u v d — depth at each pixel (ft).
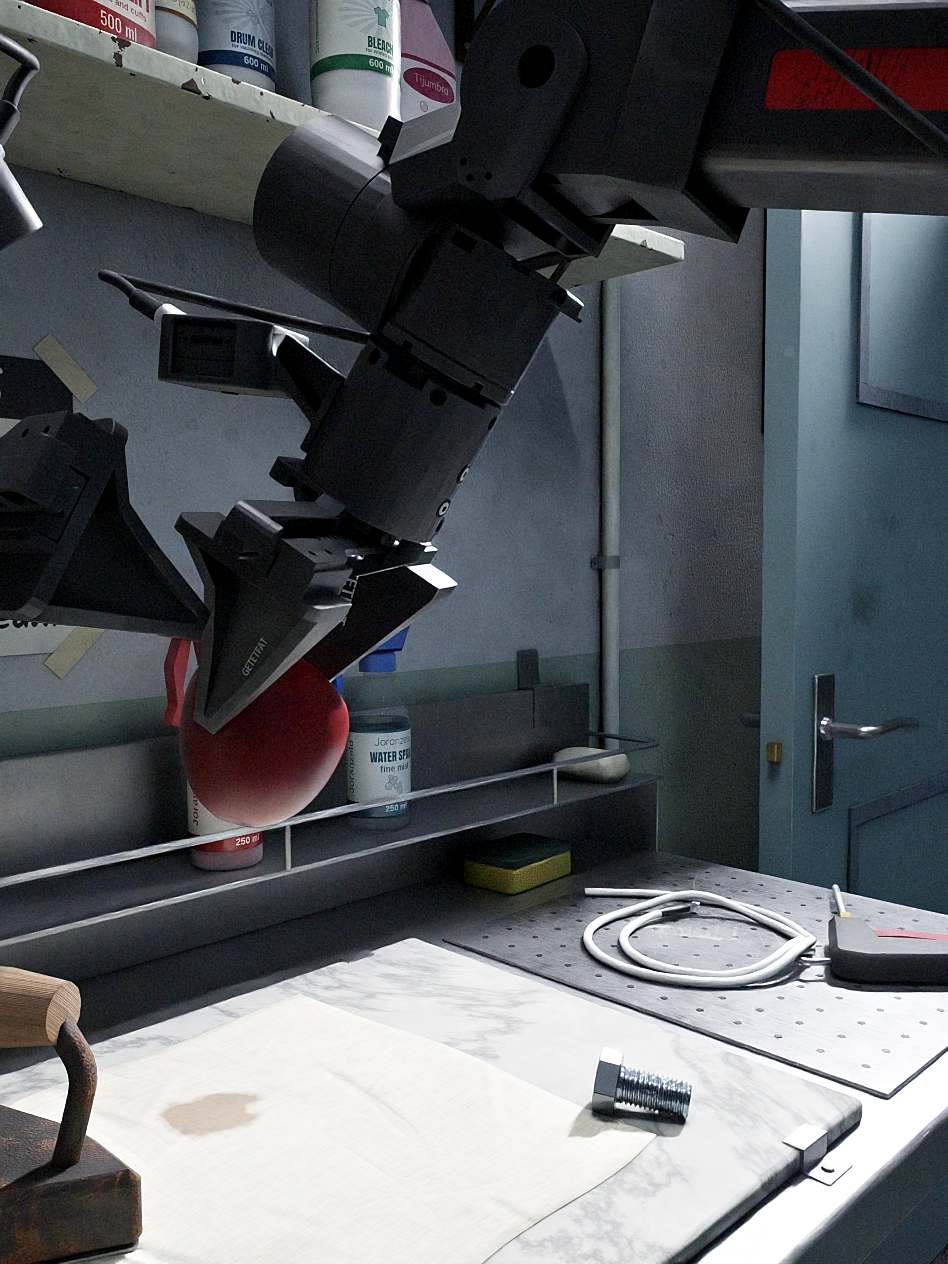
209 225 2.814
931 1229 4.818
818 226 3.677
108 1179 1.489
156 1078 2.006
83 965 2.584
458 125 1.170
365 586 1.523
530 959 2.683
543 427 3.779
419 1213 1.584
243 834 2.484
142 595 1.124
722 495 4.617
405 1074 2.016
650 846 3.724
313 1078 2.004
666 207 1.161
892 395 4.117
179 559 2.796
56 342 2.537
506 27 1.142
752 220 4.687
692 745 4.540
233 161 2.435
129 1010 2.415
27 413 2.498
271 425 2.978
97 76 2.007
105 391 2.633
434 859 3.398
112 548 1.085
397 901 3.182
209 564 1.219
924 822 4.554
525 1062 2.067
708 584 4.571
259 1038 2.172
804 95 1.033
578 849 3.746
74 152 2.376
